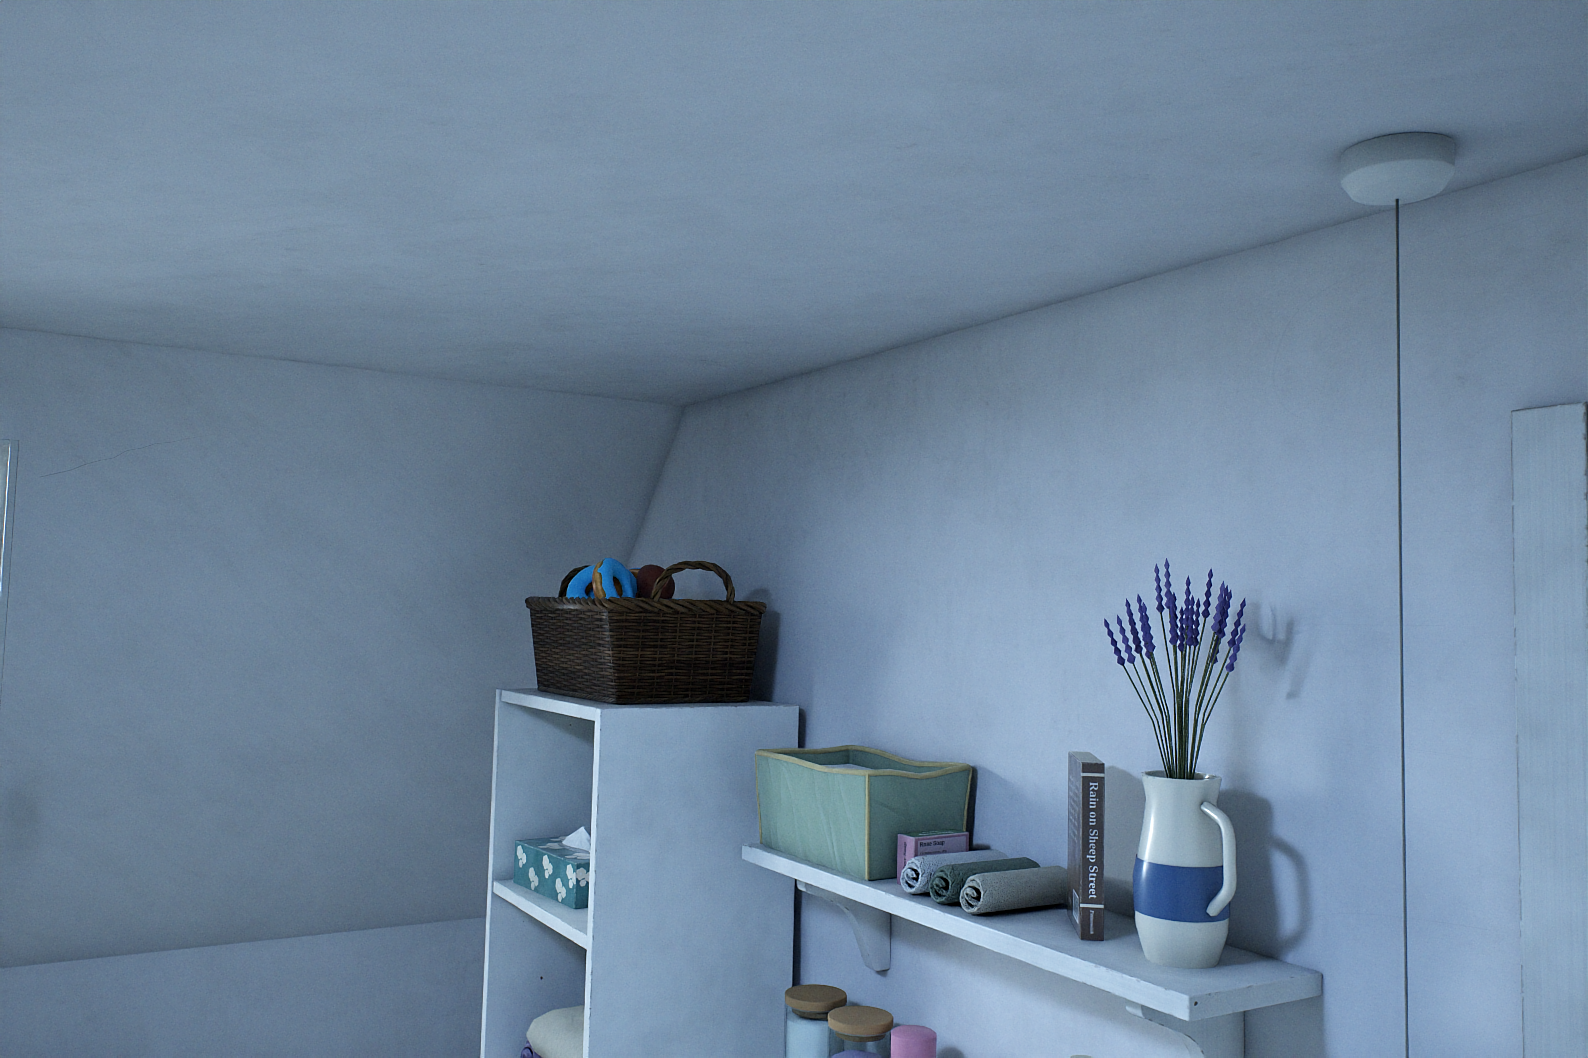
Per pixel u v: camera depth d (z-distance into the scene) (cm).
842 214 125.0
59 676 227.7
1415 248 117.4
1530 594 105.0
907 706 179.0
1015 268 142.7
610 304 164.2
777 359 197.0
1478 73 90.2
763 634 214.3
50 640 222.6
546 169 114.3
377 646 251.4
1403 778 101.3
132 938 274.5
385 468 227.3
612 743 182.7
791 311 165.5
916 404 181.4
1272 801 127.0
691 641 196.1
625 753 183.7
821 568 200.2
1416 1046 112.9
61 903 260.6
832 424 199.9
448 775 281.3
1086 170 111.2
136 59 93.4
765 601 214.4
